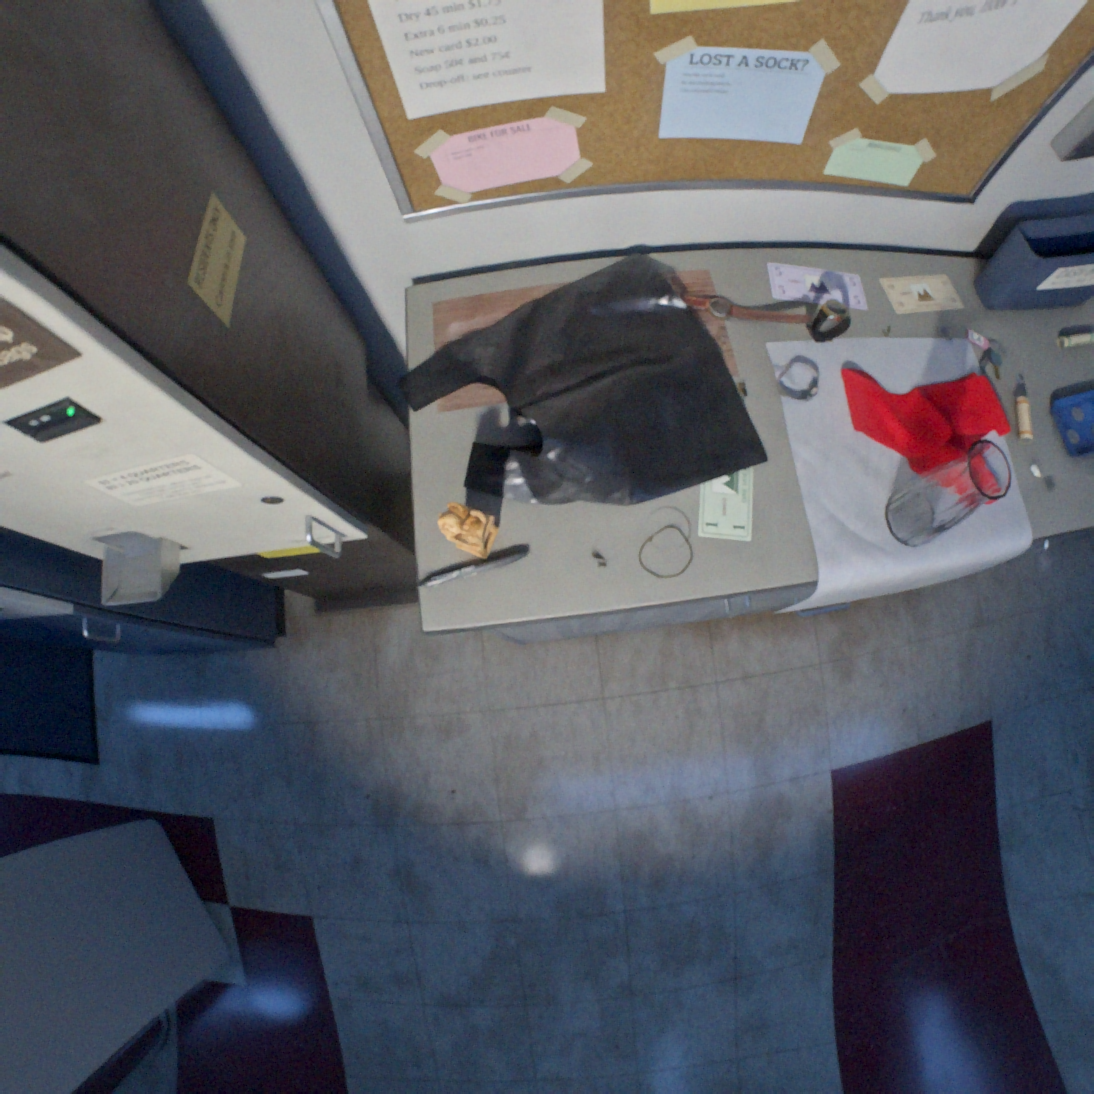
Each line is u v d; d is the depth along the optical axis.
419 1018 1.385
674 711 1.548
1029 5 0.432
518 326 0.792
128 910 1.212
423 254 0.820
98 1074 1.194
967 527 0.684
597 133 0.604
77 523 0.651
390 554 1.219
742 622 1.584
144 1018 1.065
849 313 0.774
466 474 0.761
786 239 0.830
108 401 0.399
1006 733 1.406
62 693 1.709
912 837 1.378
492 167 0.646
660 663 1.581
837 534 0.703
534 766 1.549
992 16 0.436
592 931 1.424
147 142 0.359
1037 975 1.232
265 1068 1.364
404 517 1.209
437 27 0.437
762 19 0.436
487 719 1.588
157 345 0.398
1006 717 1.418
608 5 0.426
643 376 0.739
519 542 0.742
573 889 1.459
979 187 0.633
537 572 0.731
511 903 1.463
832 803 1.440
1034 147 0.592
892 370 0.747
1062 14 0.443
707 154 0.638
